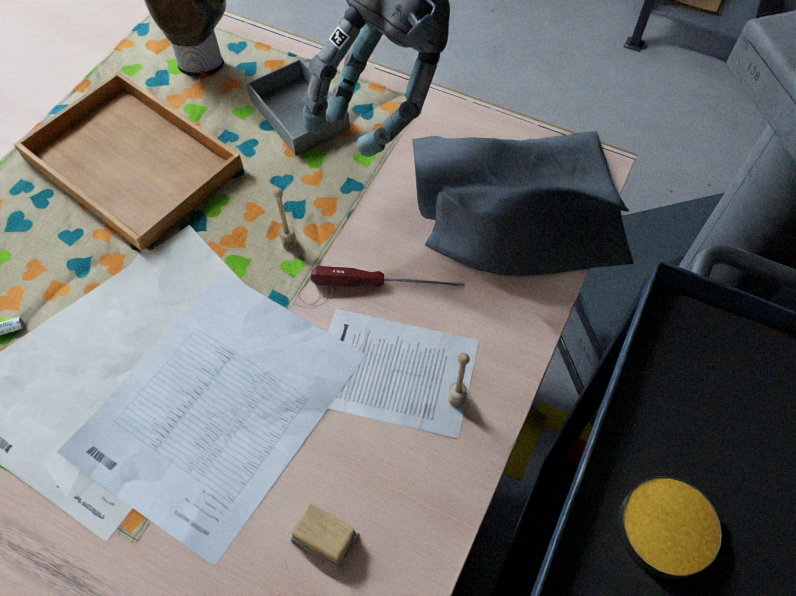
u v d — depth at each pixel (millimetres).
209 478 771
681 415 751
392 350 849
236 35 1120
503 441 794
